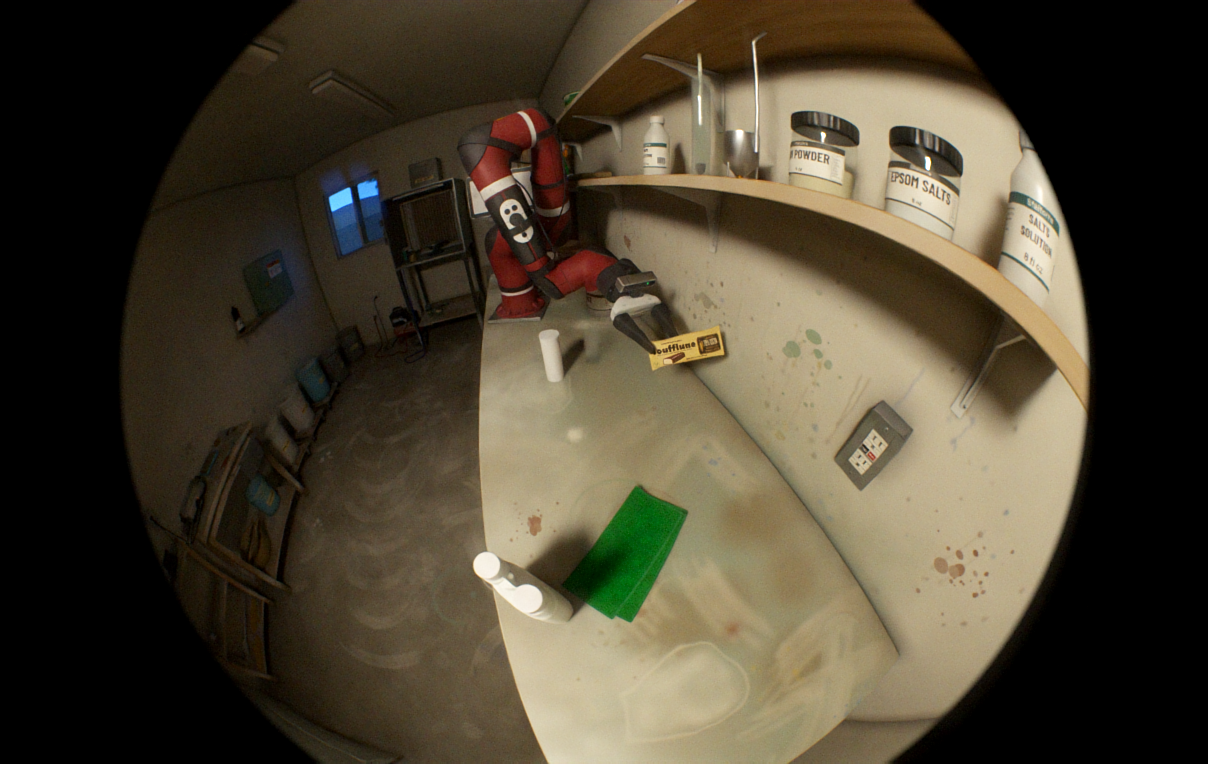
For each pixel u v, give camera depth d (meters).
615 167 0.906
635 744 0.131
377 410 1.899
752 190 0.206
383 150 1.645
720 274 0.572
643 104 0.576
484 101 1.725
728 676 0.208
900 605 0.160
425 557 1.046
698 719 0.156
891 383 0.248
